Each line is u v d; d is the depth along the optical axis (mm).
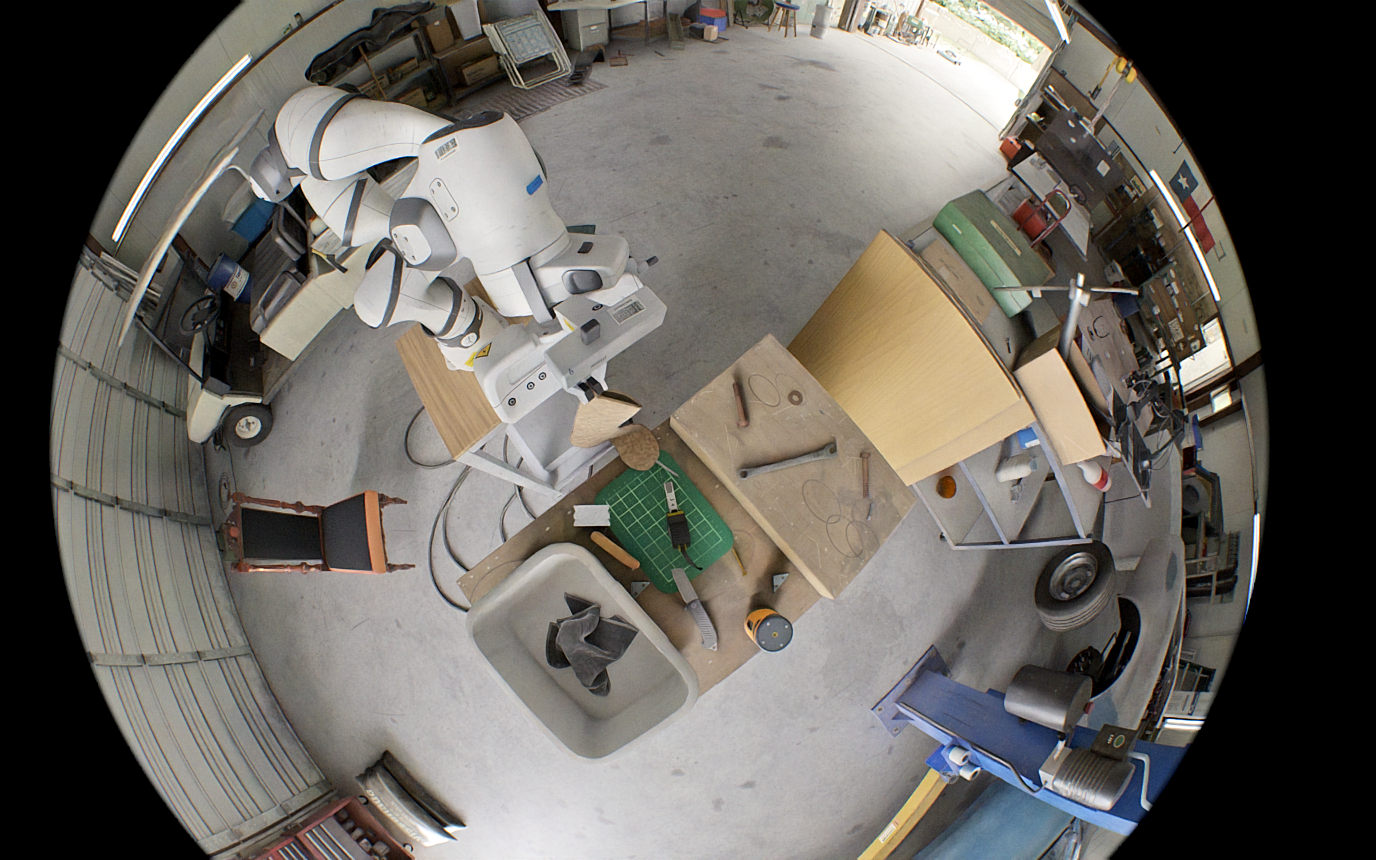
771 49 3020
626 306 259
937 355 1003
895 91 2936
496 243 252
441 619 1621
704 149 2325
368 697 1481
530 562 573
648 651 665
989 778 1270
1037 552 1670
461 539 1715
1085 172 1499
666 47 2922
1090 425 616
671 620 683
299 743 1275
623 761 1472
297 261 1310
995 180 2514
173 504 1198
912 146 2535
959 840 663
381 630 1587
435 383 845
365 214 409
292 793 848
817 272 2062
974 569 1668
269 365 1639
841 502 665
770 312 1989
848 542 648
